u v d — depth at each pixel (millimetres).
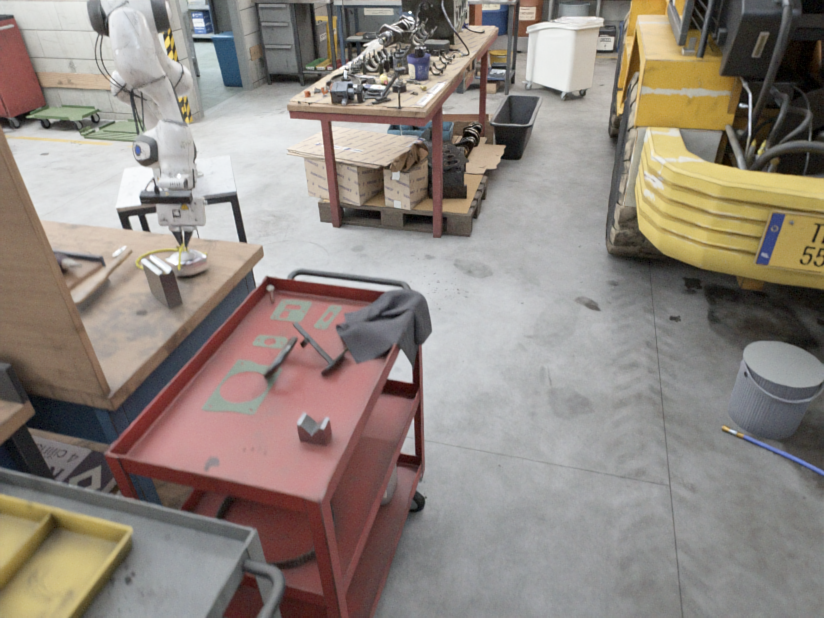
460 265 3426
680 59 2427
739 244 2116
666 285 3188
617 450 2251
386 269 3412
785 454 2193
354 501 1518
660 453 2233
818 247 1992
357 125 5646
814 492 2069
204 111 6184
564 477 2154
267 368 1462
